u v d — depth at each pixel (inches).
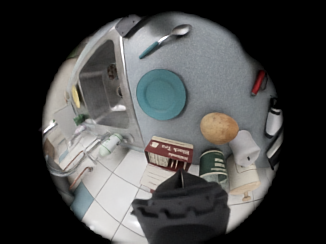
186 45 3.45
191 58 4.04
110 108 19.76
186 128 7.94
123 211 5.78
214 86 4.70
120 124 13.03
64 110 14.65
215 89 4.80
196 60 4.01
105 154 9.99
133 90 7.32
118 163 12.37
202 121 5.52
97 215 4.21
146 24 2.56
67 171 5.20
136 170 11.25
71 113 18.12
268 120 3.04
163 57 4.60
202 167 6.82
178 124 8.00
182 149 8.33
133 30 3.05
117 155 14.00
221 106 5.34
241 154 4.28
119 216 5.08
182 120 7.57
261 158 5.47
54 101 19.35
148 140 11.24
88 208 4.55
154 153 7.93
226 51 2.55
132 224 4.48
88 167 9.98
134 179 9.92
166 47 3.96
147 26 2.72
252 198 3.53
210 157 6.83
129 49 4.54
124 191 8.23
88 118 16.39
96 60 7.18
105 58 8.00
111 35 3.25
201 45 3.07
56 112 11.35
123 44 4.17
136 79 6.47
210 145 8.04
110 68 9.33
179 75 5.21
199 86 5.19
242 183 3.91
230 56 2.65
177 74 5.21
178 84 5.35
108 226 3.43
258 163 6.10
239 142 5.01
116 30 2.65
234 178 5.17
